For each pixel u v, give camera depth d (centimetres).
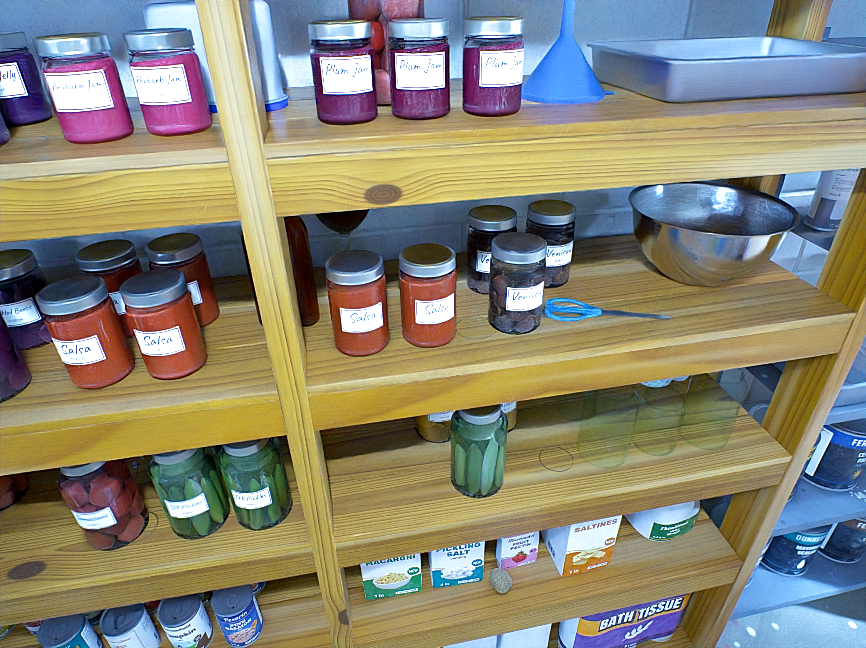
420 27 57.6
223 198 57.2
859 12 98.6
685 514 118.8
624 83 76.5
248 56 51.0
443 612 110.1
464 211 104.1
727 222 99.7
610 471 98.8
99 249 78.3
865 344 123.7
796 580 156.1
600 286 93.0
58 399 70.3
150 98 56.5
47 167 52.3
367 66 59.1
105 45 54.9
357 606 111.5
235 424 72.6
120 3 77.2
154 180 55.0
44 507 94.2
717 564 117.5
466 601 111.9
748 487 103.4
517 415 112.0
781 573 157.6
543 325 83.0
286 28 82.9
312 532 86.0
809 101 68.9
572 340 79.5
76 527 90.6
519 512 93.8
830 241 102.1
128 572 83.4
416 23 57.4
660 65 67.8
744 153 66.3
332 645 104.9
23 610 83.2
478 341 79.7
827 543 160.1
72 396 70.8
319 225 100.0
